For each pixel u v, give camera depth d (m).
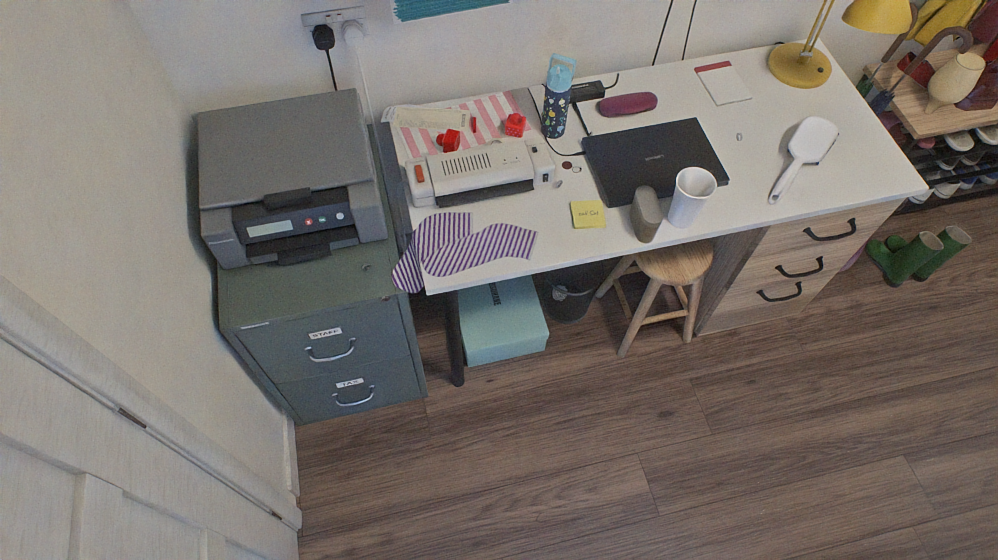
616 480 1.988
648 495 1.967
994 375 2.179
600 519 1.930
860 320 2.277
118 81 1.238
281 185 1.452
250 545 1.460
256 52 1.554
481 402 2.109
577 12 1.680
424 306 2.286
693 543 1.900
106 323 0.993
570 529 1.915
